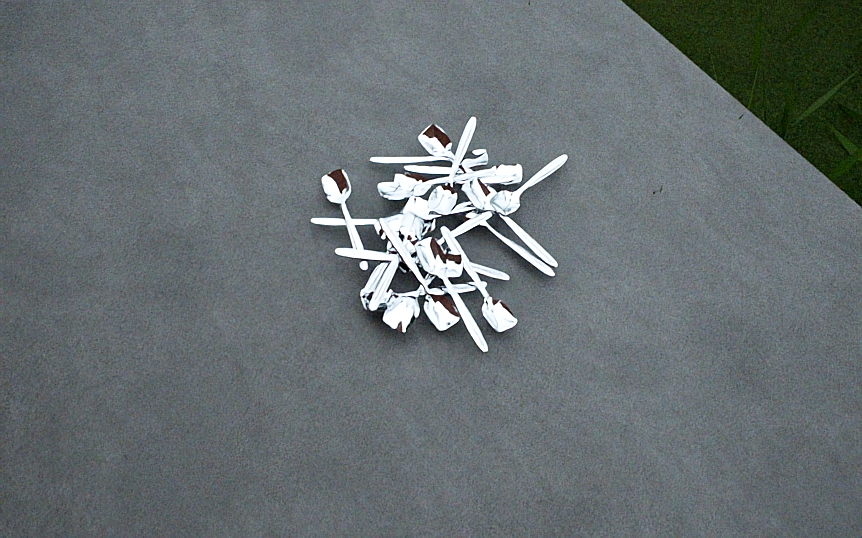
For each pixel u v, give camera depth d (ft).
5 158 3.682
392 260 3.460
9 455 3.043
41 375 3.203
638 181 3.906
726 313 3.589
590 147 3.984
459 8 4.379
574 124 4.048
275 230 3.611
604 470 3.198
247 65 4.064
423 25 4.296
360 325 3.419
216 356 3.300
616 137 4.028
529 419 3.276
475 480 3.138
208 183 3.704
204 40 4.122
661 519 3.122
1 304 3.336
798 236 3.824
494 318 3.423
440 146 3.829
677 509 3.146
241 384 3.251
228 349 3.319
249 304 3.425
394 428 3.213
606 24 4.409
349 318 3.431
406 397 3.280
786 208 3.898
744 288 3.660
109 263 3.466
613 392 3.363
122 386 3.208
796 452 3.299
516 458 3.193
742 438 3.310
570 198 3.825
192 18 4.189
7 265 3.423
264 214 3.647
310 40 4.180
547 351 3.430
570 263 3.651
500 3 4.422
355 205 3.710
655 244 3.737
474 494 3.111
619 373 3.407
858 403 3.427
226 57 4.079
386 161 3.769
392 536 3.011
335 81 4.059
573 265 3.647
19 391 3.165
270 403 3.222
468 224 3.598
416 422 3.232
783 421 3.360
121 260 3.478
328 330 3.396
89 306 3.362
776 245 3.788
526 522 3.076
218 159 3.773
